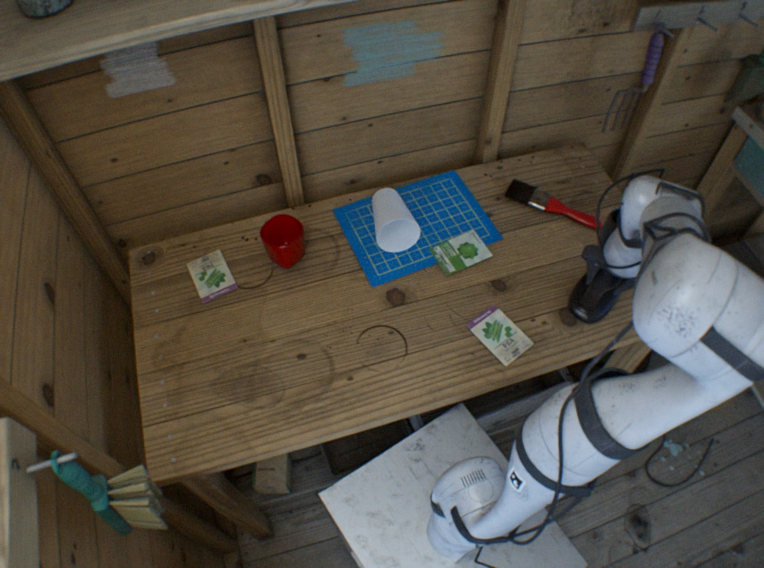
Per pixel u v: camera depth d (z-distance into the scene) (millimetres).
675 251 394
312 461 1531
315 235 1169
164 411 951
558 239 1166
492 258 1137
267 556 1577
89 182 1032
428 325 1050
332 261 1132
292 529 1622
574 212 1189
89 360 980
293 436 930
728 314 352
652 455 1733
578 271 1120
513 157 1302
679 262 376
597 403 485
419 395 972
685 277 362
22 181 858
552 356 1013
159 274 1114
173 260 1134
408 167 1294
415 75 1081
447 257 1131
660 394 441
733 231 2193
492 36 1055
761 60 1191
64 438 701
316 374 994
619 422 462
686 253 377
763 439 1755
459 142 1277
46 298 857
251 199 1219
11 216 792
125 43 593
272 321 1054
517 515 596
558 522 1629
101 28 591
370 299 1082
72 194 998
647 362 1864
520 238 1166
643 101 1320
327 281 1105
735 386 371
